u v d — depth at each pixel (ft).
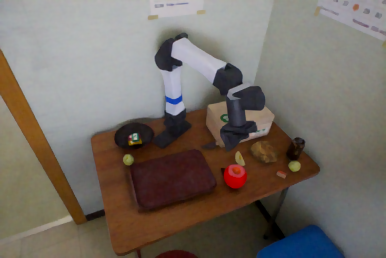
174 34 3.252
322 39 2.990
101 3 2.677
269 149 3.427
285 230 4.715
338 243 3.566
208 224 5.106
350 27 2.648
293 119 3.781
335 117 3.094
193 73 3.786
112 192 2.967
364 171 2.914
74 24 2.699
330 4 2.781
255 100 2.367
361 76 2.670
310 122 3.487
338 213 3.430
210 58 2.556
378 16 2.372
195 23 3.274
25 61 2.733
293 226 4.452
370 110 2.672
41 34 2.632
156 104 3.874
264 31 3.833
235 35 3.658
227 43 3.690
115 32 2.929
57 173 3.894
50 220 5.028
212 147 3.533
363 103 2.724
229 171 2.952
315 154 3.549
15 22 2.474
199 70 2.627
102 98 3.417
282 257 3.342
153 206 2.777
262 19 3.674
